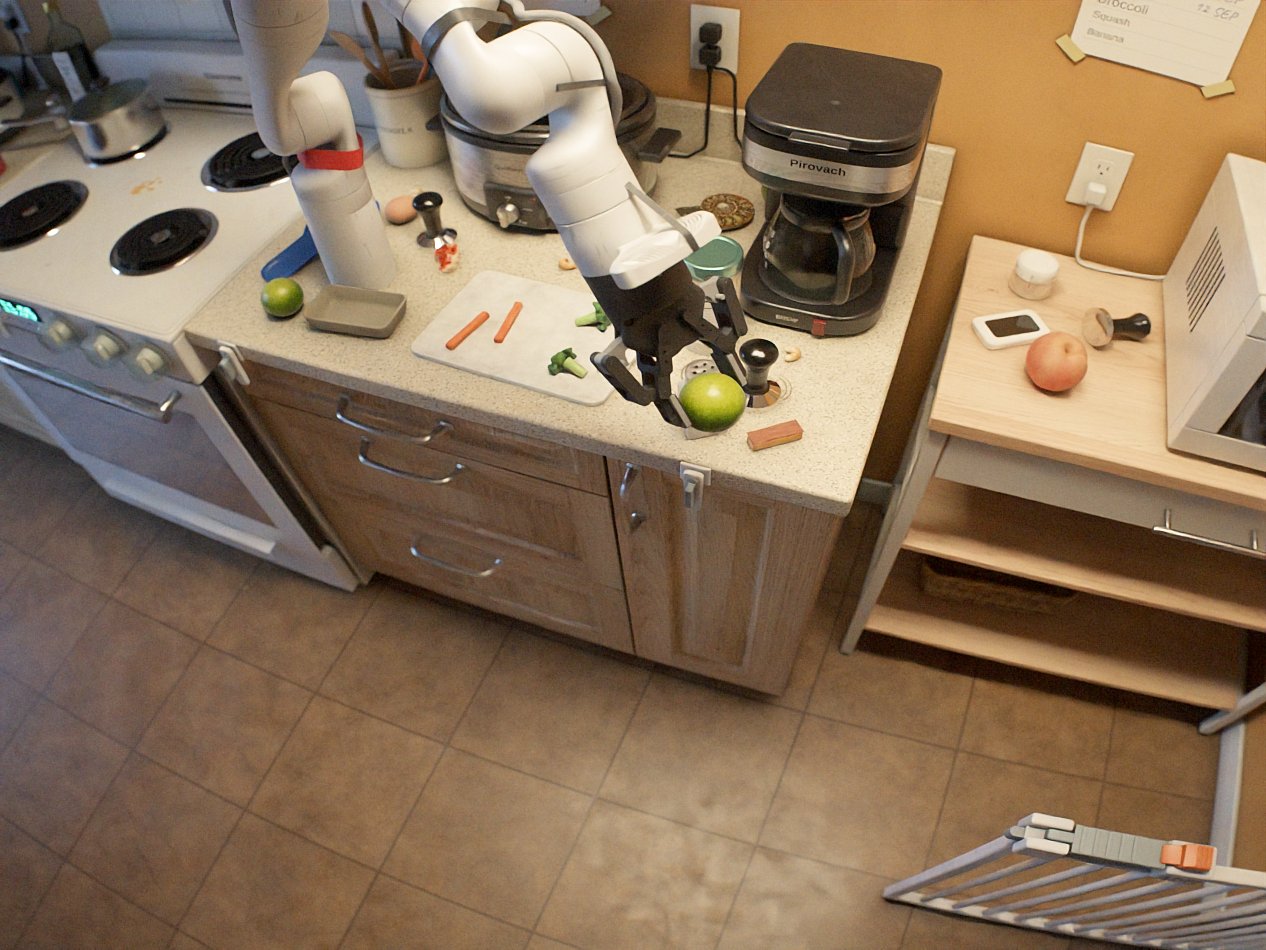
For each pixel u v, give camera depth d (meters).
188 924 1.285
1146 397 1.079
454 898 1.372
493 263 1.162
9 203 1.305
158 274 1.162
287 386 1.197
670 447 0.951
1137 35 0.966
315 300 1.072
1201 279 1.028
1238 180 0.965
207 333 1.072
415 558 1.572
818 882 1.409
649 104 1.115
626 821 1.487
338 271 1.084
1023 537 1.328
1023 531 1.336
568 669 1.698
